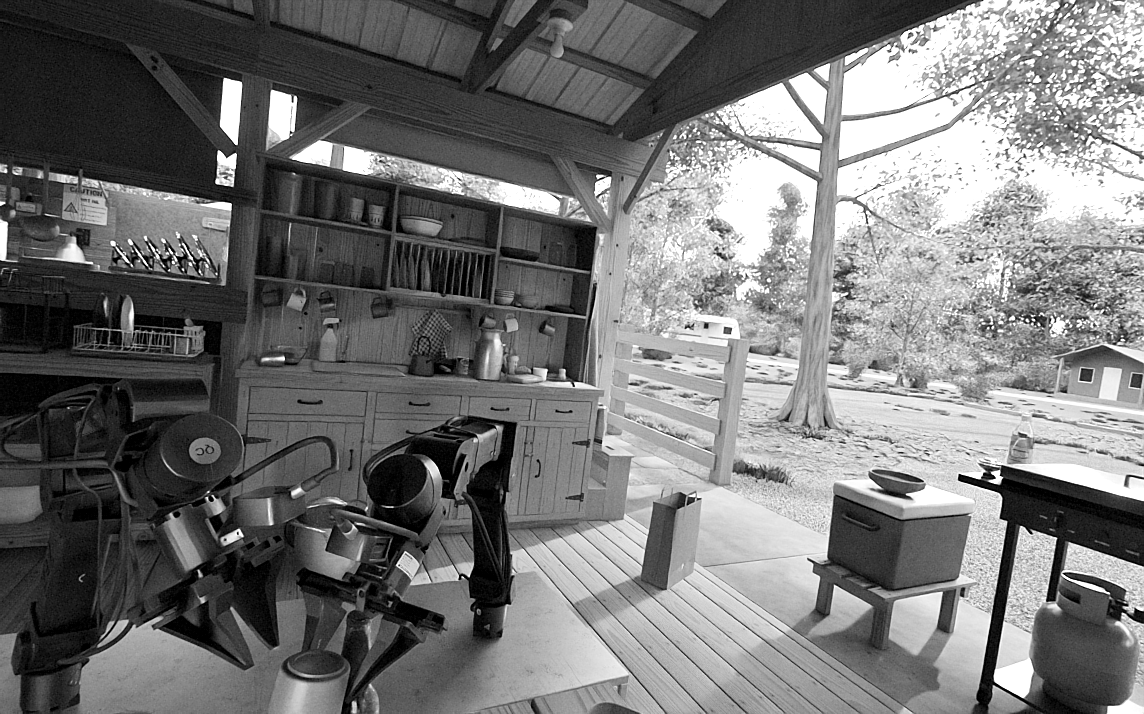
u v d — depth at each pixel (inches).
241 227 126.36
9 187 107.65
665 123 152.11
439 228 135.64
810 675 92.86
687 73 147.69
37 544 100.19
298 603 43.69
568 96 167.01
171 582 97.30
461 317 148.38
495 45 146.74
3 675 32.65
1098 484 80.40
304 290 125.69
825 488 218.25
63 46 115.56
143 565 101.74
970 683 95.97
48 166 109.76
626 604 108.81
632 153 166.73
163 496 19.38
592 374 156.04
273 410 110.90
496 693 36.19
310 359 132.67
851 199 409.62
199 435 19.29
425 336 128.77
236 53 121.23
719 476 203.42
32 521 102.35
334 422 116.20
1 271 99.01
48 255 188.26
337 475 117.52
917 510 103.41
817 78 359.53
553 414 138.34
